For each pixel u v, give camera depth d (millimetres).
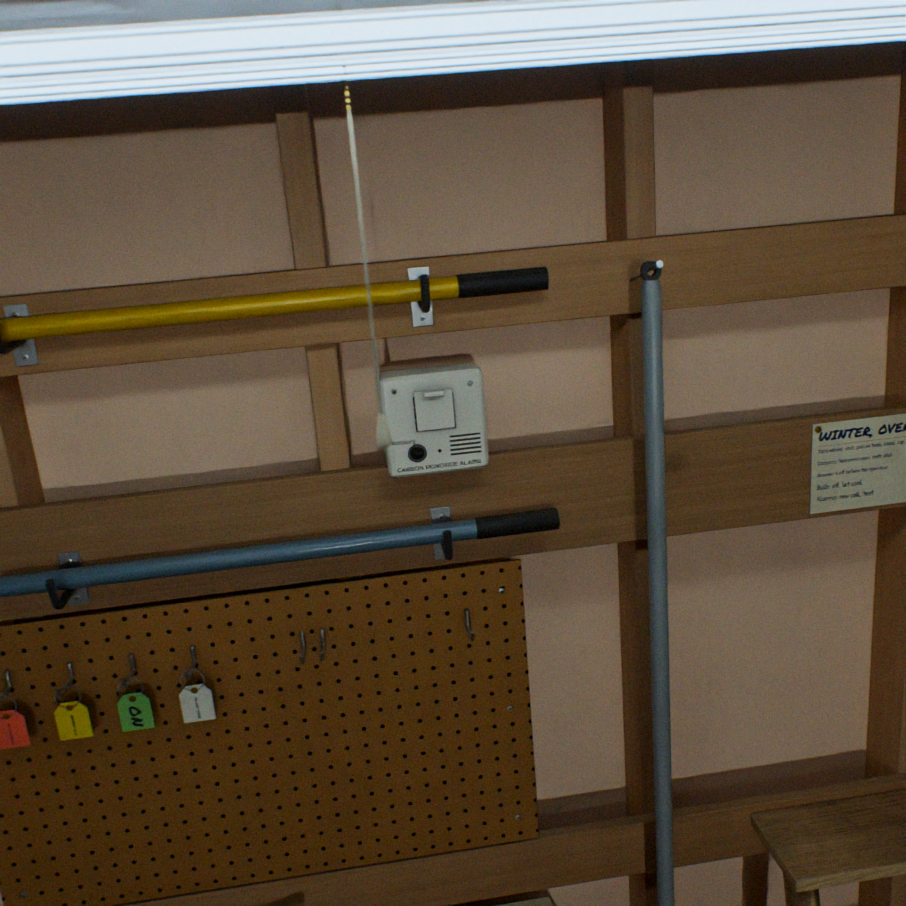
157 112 1054
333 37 520
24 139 1043
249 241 1105
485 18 527
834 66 1140
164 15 531
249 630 1125
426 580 1137
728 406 1244
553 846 1274
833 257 1096
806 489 1176
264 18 518
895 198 1193
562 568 1277
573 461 1123
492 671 1184
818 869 1185
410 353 1168
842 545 1326
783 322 1222
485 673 1183
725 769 1405
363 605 1135
